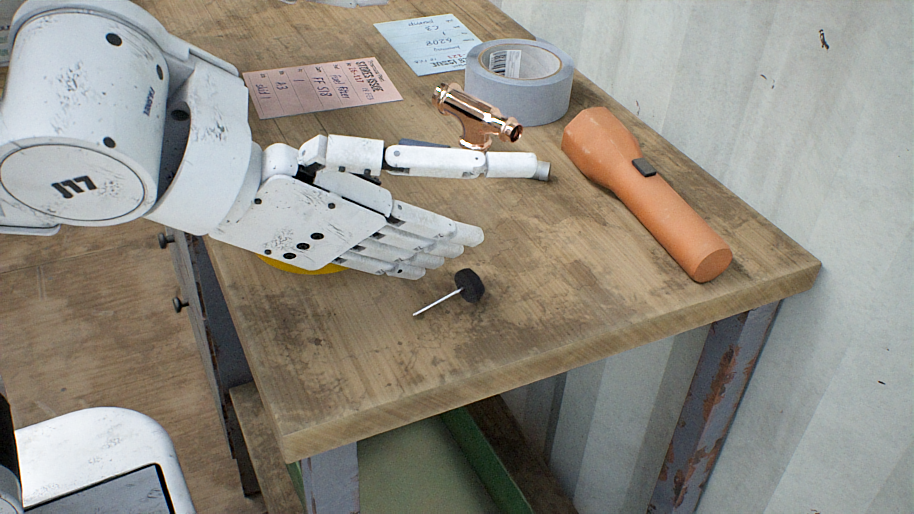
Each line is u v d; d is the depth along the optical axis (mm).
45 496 1081
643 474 1059
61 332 1848
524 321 572
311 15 985
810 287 655
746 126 738
